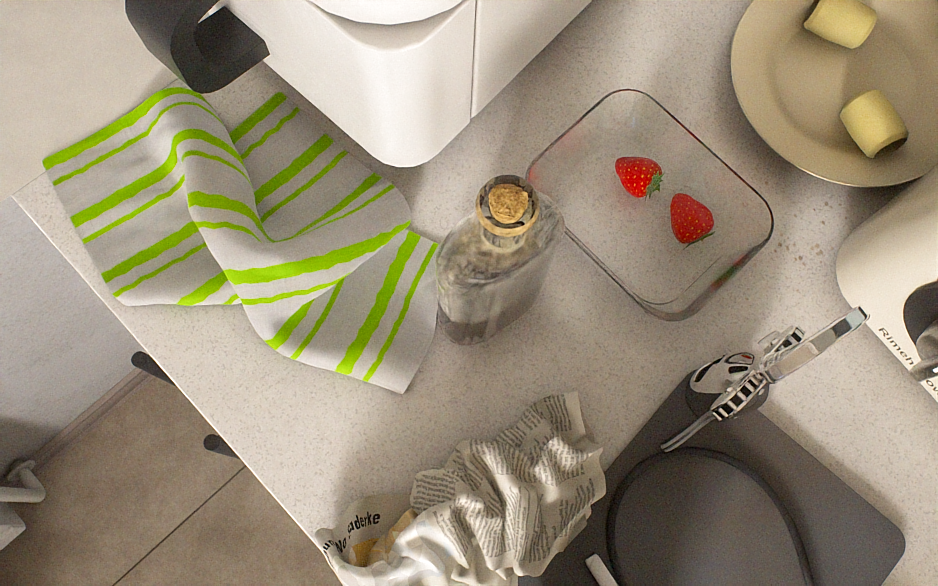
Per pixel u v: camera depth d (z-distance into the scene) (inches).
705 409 20.12
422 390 21.28
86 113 23.09
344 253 20.68
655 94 23.57
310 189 22.56
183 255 21.90
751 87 22.93
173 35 17.99
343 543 19.95
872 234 20.24
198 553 53.83
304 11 17.08
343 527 20.08
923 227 18.55
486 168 22.89
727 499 20.54
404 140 20.18
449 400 21.22
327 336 21.15
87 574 53.38
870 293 20.53
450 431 21.02
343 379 21.31
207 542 54.01
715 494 20.56
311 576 53.58
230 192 20.64
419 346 21.25
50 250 38.08
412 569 18.76
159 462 55.27
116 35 23.73
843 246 21.70
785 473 20.73
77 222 22.23
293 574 53.60
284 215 22.11
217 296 21.38
